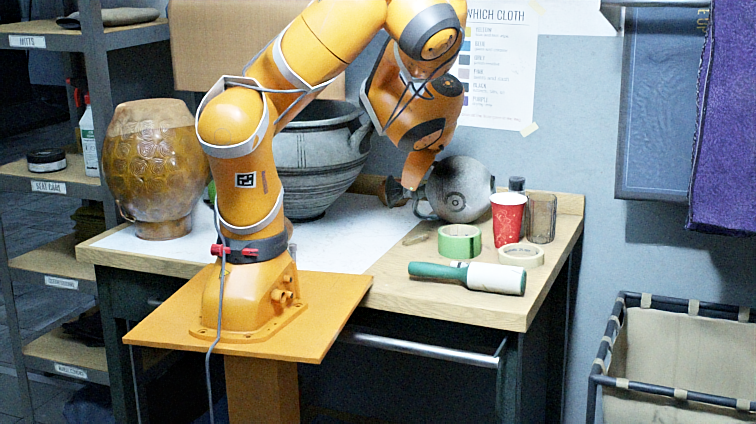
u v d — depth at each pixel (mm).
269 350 1323
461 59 2032
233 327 1361
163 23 2147
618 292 2054
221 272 1393
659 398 1612
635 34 1698
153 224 1869
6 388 3021
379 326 1665
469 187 1873
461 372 2292
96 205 2386
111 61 2438
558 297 2037
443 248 1759
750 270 1918
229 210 1386
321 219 2009
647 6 1570
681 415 1595
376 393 2422
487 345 1584
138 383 2199
